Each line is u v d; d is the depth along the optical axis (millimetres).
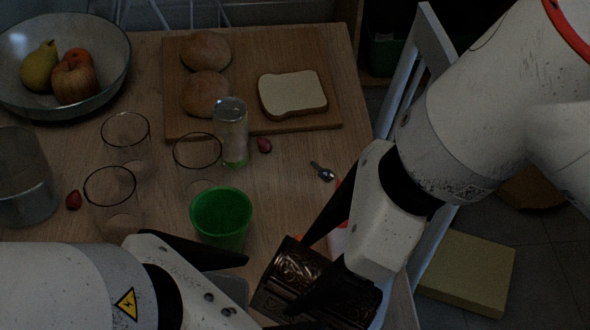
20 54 1214
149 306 345
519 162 408
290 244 603
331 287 505
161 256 432
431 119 420
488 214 1975
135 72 1238
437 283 1766
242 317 415
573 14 359
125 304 330
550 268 1863
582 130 365
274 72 1225
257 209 1047
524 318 1763
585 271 1860
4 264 284
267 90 1176
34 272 293
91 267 325
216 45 1196
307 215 1043
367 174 517
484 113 389
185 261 446
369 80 2302
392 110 1388
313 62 1246
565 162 378
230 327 397
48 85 1155
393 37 2448
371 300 599
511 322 1754
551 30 349
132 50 1277
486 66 384
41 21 1221
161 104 1187
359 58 2373
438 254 1824
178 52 1253
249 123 1142
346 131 1159
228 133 1027
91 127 1147
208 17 2438
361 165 538
